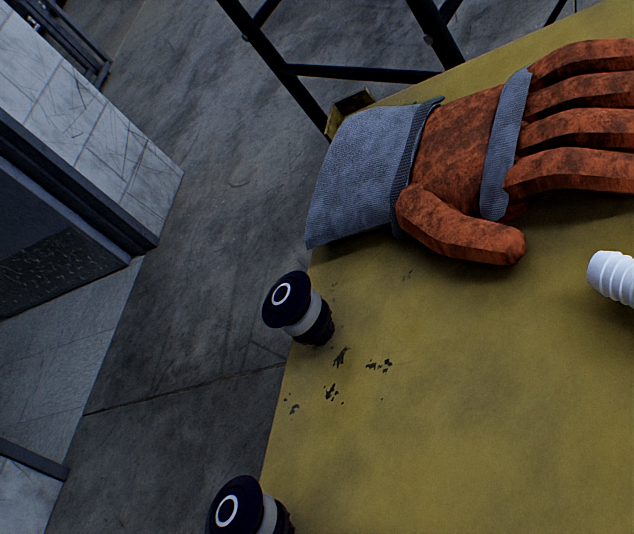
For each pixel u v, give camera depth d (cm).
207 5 392.5
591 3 205.9
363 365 39.2
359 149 46.1
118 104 382.7
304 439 38.5
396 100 52.1
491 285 37.3
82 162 246.8
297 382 41.3
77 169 244.4
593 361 31.6
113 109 263.9
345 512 34.4
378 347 39.3
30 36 237.8
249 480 33.3
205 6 393.4
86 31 506.4
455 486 31.9
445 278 39.4
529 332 34.3
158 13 434.7
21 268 276.4
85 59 408.9
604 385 30.6
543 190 35.9
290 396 41.0
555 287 34.9
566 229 36.6
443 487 32.2
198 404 203.1
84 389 241.3
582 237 35.7
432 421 34.6
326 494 35.6
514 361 33.9
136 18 456.4
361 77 103.9
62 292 288.6
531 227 38.0
